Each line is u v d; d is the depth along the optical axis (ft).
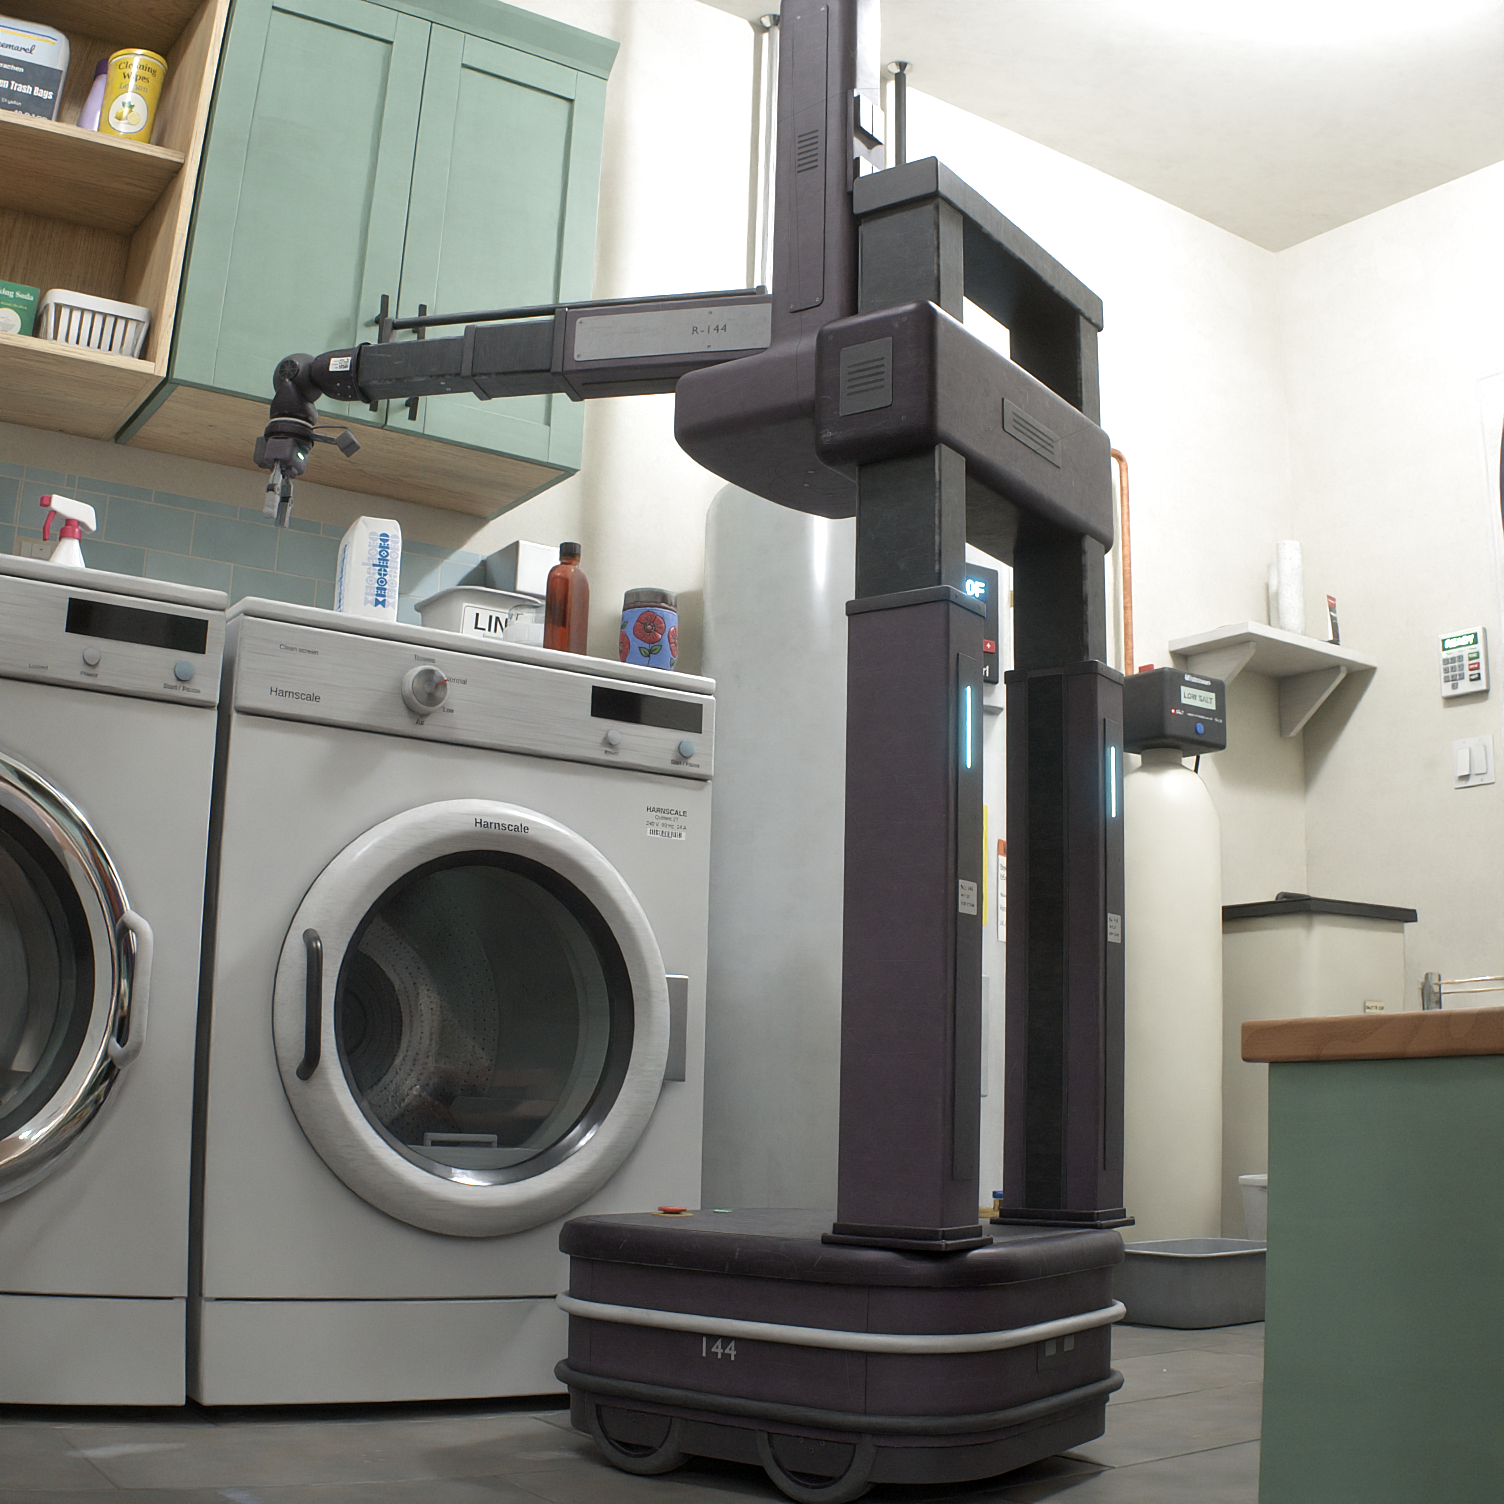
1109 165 14.138
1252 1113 12.420
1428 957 13.343
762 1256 5.724
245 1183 6.557
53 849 6.186
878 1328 5.498
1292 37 12.057
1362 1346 3.631
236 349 8.564
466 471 9.655
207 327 8.458
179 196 8.494
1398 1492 3.479
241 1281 6.482
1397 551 14.068
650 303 7.263
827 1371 5.554
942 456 6.021
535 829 7.349
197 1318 6.428
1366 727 14.133
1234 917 12.744
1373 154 13.615
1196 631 14.047
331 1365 6.640
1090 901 6.622
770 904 9.428
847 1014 5.799
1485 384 13.422
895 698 5.900
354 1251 6.770
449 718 7.337
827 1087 9.132
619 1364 6.028
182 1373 6.287
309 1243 6.668
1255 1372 8.367
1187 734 12.332
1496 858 12.947
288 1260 6.606
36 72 8.182
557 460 9.547
